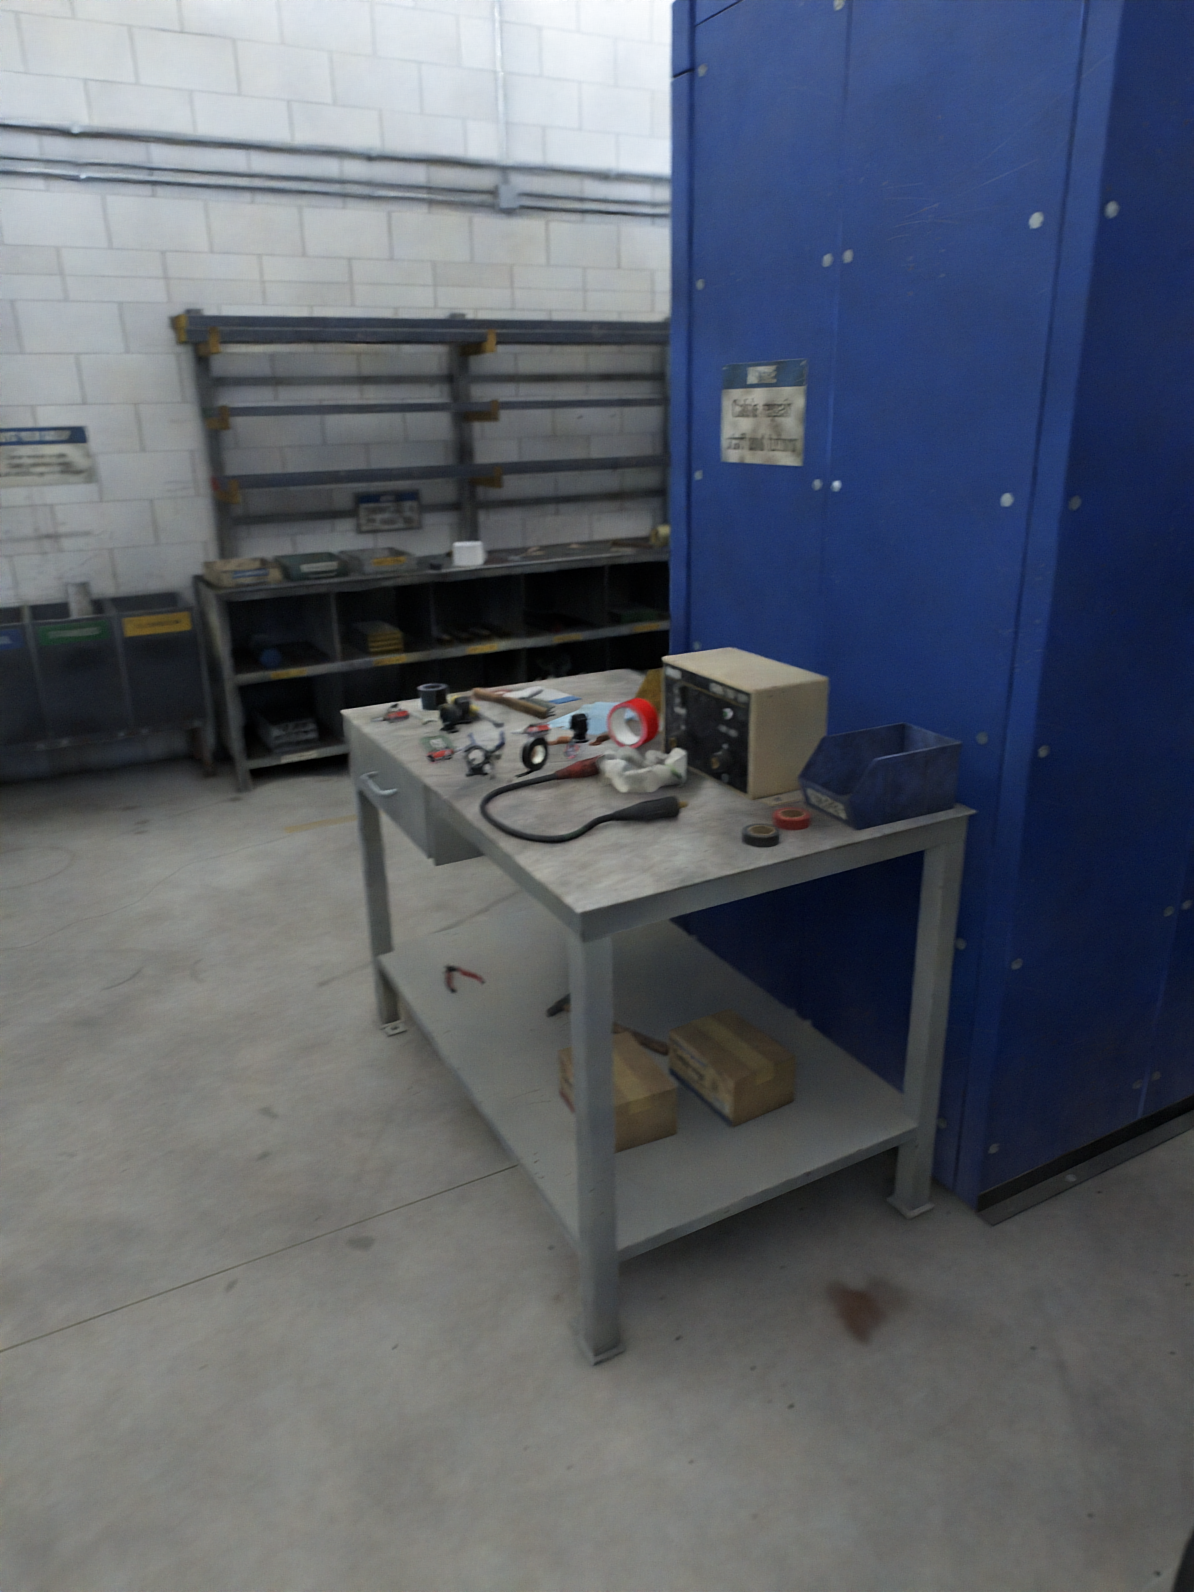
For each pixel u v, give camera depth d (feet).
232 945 11.050
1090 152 5.129
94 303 14.811
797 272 7.083
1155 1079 7.783
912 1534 5.172
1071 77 5.141
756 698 6.246
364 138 15.789
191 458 15.956
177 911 11.834
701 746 6.845
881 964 7.595
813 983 8.373
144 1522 5.313
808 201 6.873
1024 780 6.167
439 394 17.391
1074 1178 7.460
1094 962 6.990
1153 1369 6.014
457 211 16.697
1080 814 6.463
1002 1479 5.424
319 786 15.668
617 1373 6.068
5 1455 5.673
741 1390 5.946
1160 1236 6.959
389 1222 7.235
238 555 16.661
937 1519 5.239
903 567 6.708
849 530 7.085
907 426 6.468
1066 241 5.324
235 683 15.018
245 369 15.942
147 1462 5.617
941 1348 6.179
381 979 9.356
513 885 12.280
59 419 15.018
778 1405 5.852
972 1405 5.826
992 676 6.232
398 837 13.734
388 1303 6.580
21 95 13.783
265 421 16.280
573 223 17.600
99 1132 8.214
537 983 8.764
